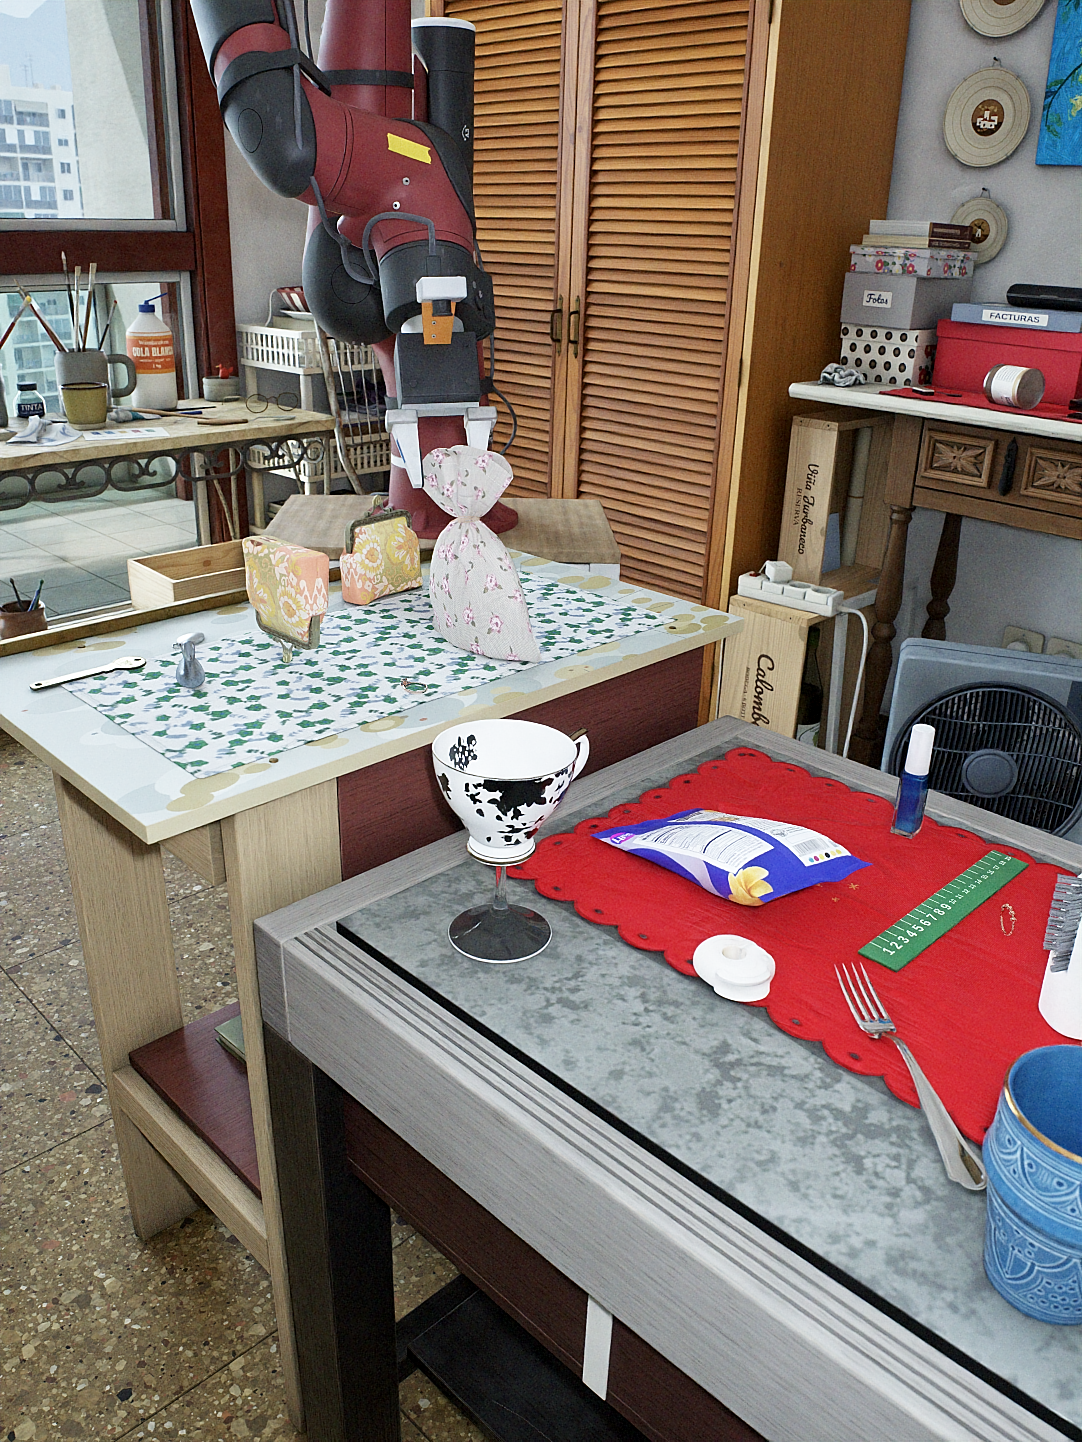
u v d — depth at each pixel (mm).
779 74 1826
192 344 2534
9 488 4474
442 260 930
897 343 2012
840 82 1948
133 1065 1128
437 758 681
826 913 787
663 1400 611
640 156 2065
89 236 2268
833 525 2276
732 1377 523
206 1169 1010
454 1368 937
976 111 2010
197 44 2286
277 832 788
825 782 975
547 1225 601
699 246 2017
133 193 4200
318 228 1185
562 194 2202
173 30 2280
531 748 742
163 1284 1173
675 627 1069
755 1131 592
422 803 884
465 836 874
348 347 2343
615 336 2213
